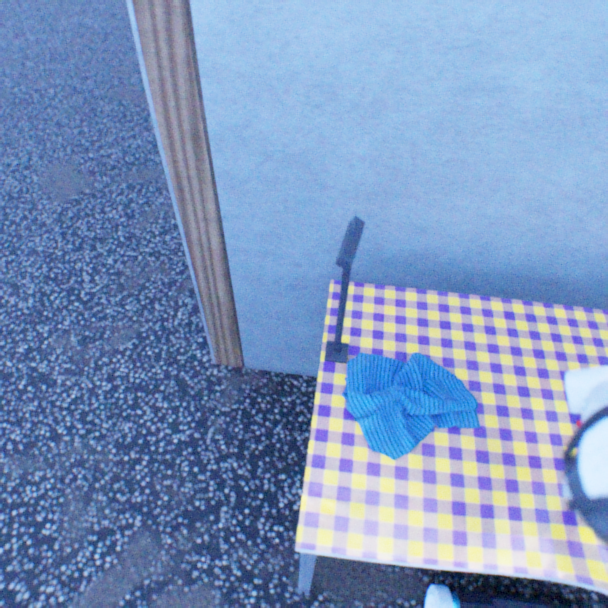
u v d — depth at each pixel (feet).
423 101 3.495
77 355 6.994
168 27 3.316
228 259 5.127
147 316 7.510
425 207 4.232
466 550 2.932
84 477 5.784
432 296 4.371
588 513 1.395
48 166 10.261
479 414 3.581
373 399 3.449
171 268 8.228
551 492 3.175
